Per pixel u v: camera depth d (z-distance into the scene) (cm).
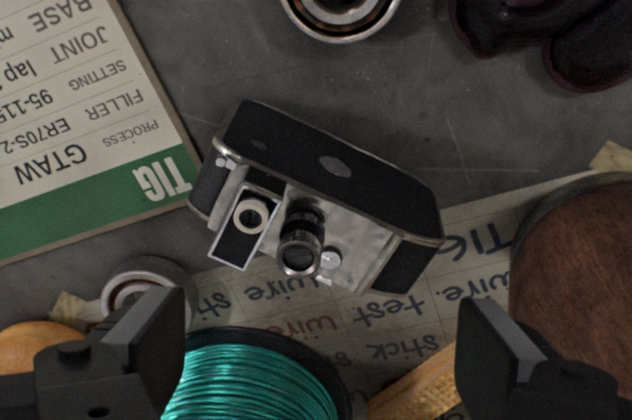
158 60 33.9
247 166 27.6
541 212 34.2
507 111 33.6
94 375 9.0
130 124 35.7
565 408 7.3
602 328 25.5
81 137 36.4
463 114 33.9
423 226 30.7
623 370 23.8
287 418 38.8
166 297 12.9
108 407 7.0
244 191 26.1
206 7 32.2
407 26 31.8
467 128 34.2
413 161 35.5
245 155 28.4
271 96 34.3
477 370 12.2
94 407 7.0
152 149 36.4
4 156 37.5
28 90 35.2
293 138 32.3
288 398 40.3
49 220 39.5
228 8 32.2
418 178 36.0
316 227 27.1
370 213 29.3
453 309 40.4
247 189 25.9
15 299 43.5
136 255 40.6
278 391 40.1
